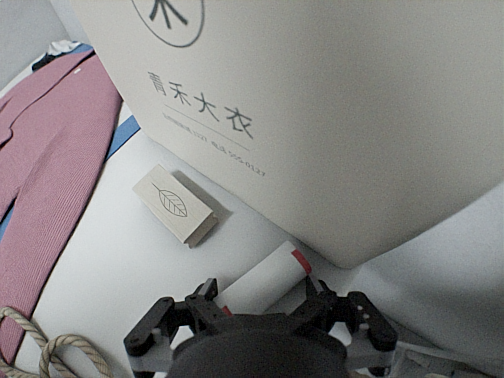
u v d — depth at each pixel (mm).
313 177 119
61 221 225
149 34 103
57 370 144
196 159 224
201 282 202
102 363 152
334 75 65
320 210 141
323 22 52
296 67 71
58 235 218
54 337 169
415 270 402
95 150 270
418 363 637
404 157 69
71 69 407
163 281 202
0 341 148
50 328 173
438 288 389
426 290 430
